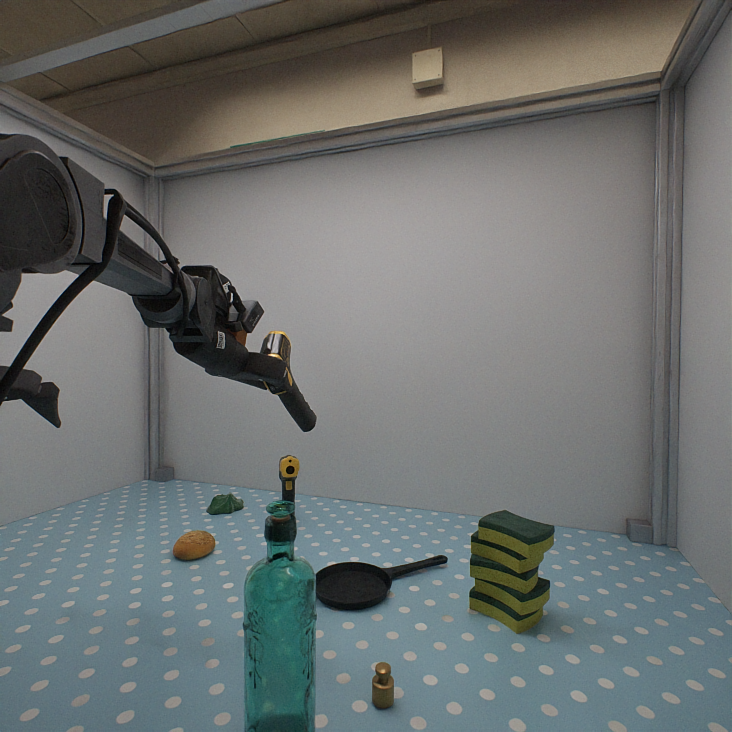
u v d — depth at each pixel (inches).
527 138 38.77
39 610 25.22
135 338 50.55
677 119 33.71
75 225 8.54
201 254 50.61
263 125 81.79
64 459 42.83
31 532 36.27
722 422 26.64
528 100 37.24
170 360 52.32
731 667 20.91
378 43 74.47
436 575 29.54
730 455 25.58
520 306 39.16
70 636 22.90
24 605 25.71
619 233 36.50
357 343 44.37
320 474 45.95
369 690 19.32
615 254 36.61
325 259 45.42
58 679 19.87
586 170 37.25
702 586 28.33
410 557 32.17
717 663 21.17
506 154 39.37
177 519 39.35
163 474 51.01
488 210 39.96
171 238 52.02
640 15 62.13
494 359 39.96
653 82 34.50
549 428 38.50
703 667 20.89
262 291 47.97
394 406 43.17
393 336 43.10
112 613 24.97
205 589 27.59
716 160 27.91
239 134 83.48
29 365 39.68
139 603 25.99
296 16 74.84
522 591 23.45
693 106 31.80
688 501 31.84
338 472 45.26
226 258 49.47
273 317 47.56
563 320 38.00
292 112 79.84
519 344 39.23
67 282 42.91
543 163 38.36
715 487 27.48
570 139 37.63
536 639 22.89
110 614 24.87
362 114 75.56
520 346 39.20
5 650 21.79
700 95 30.56
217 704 18.50
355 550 33.28
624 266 36.41
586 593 27.40
